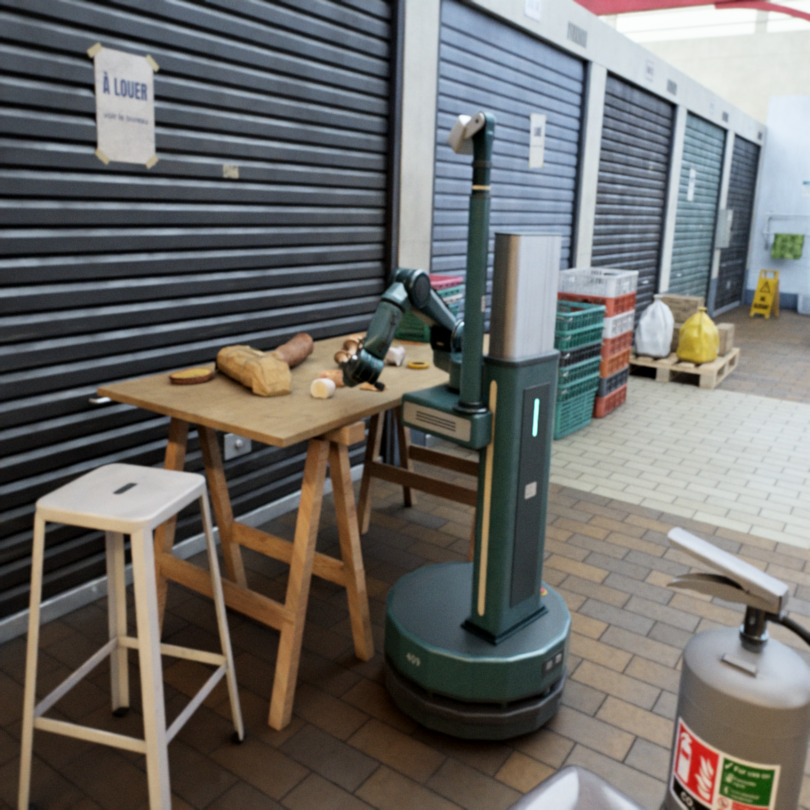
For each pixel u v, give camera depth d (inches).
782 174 441.18
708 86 624.09
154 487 65.01
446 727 75.23
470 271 68.11
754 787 44.90
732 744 44.93
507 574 75.07
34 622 62.10
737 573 46.24
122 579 73.94
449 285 116.93
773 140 440.97
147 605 59.57
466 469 125.05
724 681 45.06
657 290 300.87
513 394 70.64
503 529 73.51
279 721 77.10
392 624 78.61
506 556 74.40
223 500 95.12
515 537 74.82
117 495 62.98
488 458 72.91
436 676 74.26
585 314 189.35
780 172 441.60
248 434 69.30
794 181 438.28
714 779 45.95
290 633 76.85
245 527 95.66
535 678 74.67
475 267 67.83
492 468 72.73
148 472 68.38
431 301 76.59
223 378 87.44
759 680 44.60
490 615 75.58
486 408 71.00
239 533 96.40
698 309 242.89
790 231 443.62
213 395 79.96
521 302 69.76
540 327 72.79
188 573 85.28
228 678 74.22
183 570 85.72
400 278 74.51
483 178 66.29
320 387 80.98
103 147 91.60
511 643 75.49
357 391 84.27
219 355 88.24
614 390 203.24
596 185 227.66
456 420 71.43
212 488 94.60
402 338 116.29
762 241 452.91
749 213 447.68
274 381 80.78
